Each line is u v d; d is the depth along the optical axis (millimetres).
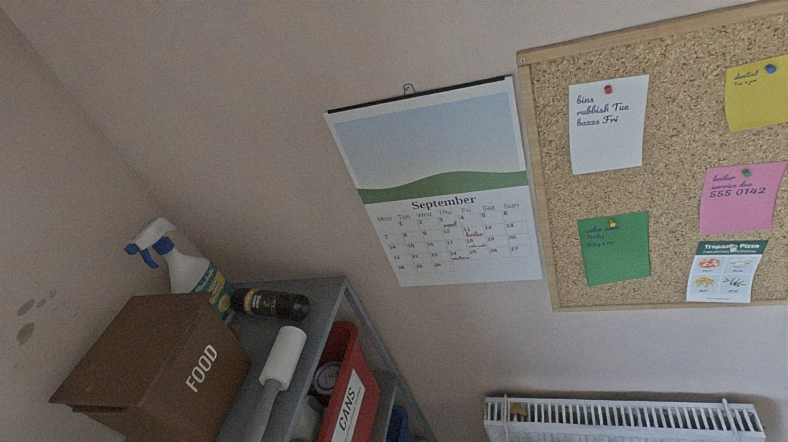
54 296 732
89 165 809
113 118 811
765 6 511
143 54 712
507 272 891
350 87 688
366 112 704
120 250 849
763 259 755
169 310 740
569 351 1043
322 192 843
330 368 1093
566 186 726
